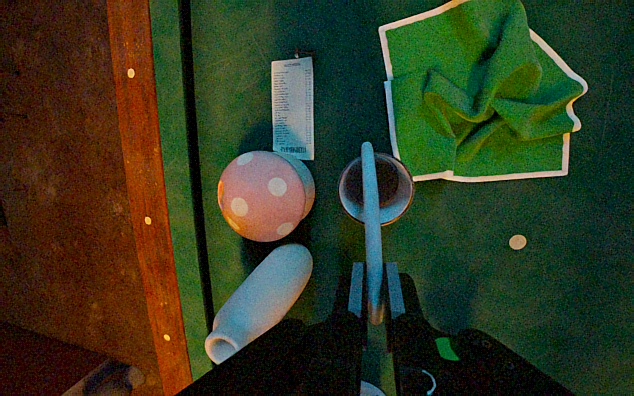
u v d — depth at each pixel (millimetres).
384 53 315
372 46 319
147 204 410
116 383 1599
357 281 107
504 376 58
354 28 319
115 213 1500
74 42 1324
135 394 1852
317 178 373
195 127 405
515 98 281
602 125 275
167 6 334
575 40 265
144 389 1807
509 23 251
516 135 283
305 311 425
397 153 337
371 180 126
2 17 1422
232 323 243
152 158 389
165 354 478
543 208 308
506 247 328
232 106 382
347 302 100
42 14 1342
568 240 308
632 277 297
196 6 363
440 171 302
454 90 283
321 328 89
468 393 68
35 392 1505
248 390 67
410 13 300
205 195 426
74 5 1277
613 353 320
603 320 315
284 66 350
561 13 263
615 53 258
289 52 345
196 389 66
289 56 347
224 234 432
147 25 346
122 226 1506
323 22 327
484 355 64
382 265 120
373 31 315
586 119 278
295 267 288
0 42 1466
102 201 1508
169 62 351
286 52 346
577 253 308
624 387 324
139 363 1752
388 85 312
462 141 311
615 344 317
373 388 416
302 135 365
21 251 1845
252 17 347
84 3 1259
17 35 1419
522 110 263
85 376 1645
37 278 1863
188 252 411
